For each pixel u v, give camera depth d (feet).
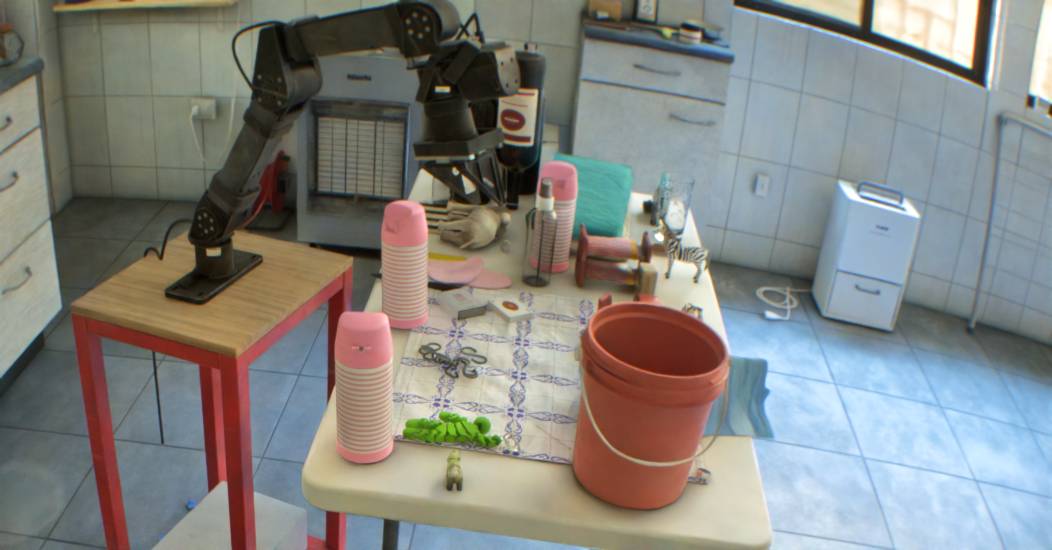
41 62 7.867
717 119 9.662
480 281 5.466
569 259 5.772
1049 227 9.686
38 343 9.653
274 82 4.182
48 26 11.148
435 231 6.015
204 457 8.347
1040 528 7.835
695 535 3.836
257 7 10.889
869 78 9.655
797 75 9.943
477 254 5.774
